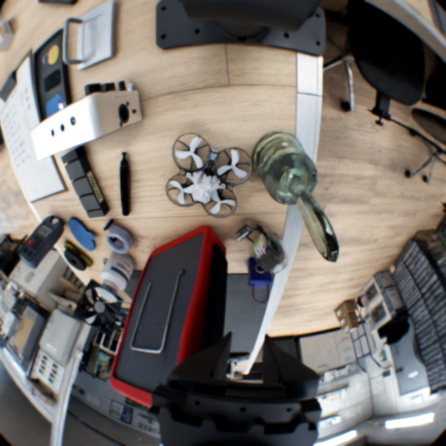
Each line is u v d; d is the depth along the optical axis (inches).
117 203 11.13
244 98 7.09
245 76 6.44
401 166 34.96
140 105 7.34
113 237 12.07
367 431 30.23
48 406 17.94
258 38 4.90
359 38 9.29
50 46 3.77
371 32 8.01
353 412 59.95
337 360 90.59
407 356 48.85
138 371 5.80
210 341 6.14
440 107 13.97
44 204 11.62
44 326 44.64
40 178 9.66
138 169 9.56
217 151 8.51
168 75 6.48
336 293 77.46
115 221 12.15
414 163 32.95
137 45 5.36
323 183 42.68
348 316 76.38
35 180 9.77
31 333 36.07
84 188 9.55
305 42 4.75
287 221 11.19
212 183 8.55
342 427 52.94
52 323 45.14
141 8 4.00
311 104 6.84
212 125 7.99
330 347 100.69
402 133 29.08
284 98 6.88
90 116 4.34
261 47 5.49
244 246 12.77
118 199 10.92
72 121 4.40
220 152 8.29
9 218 63.08
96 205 10.35
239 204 10.66
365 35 8.68
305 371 2.66
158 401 2.05
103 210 10.75
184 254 10.72
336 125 33.07
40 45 3.39
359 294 77.00
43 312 50.18
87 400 77.58
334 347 99.65
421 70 7.45
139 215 11.65
